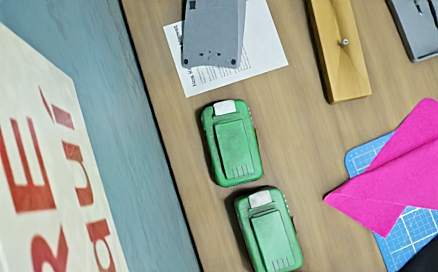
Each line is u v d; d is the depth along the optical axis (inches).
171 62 35.79
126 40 32.94
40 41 10.34
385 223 34.79
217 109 33.43
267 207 32.58
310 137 35.54
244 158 33.06
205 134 33.99
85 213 8.79
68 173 8.51
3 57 6.92
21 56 7.80
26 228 5.89
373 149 35.43
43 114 8.09
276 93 35.74
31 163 6.79
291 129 35.56
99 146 13.28
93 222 9.14
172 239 23.67
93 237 8.81
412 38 36.05
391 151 35.39
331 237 35.03
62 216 7.43
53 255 6.51
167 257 19.84
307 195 35.22
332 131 35.59
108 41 22.61
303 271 34.57
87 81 14.41
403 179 35.11
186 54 35.25
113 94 19.02
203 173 35.23
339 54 34.50
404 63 36.06
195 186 35.15
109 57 21.22
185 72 35.74
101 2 24.56
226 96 35.67
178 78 35.71
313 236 35.01
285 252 31.82
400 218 35.08
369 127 35.66
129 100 23.89
